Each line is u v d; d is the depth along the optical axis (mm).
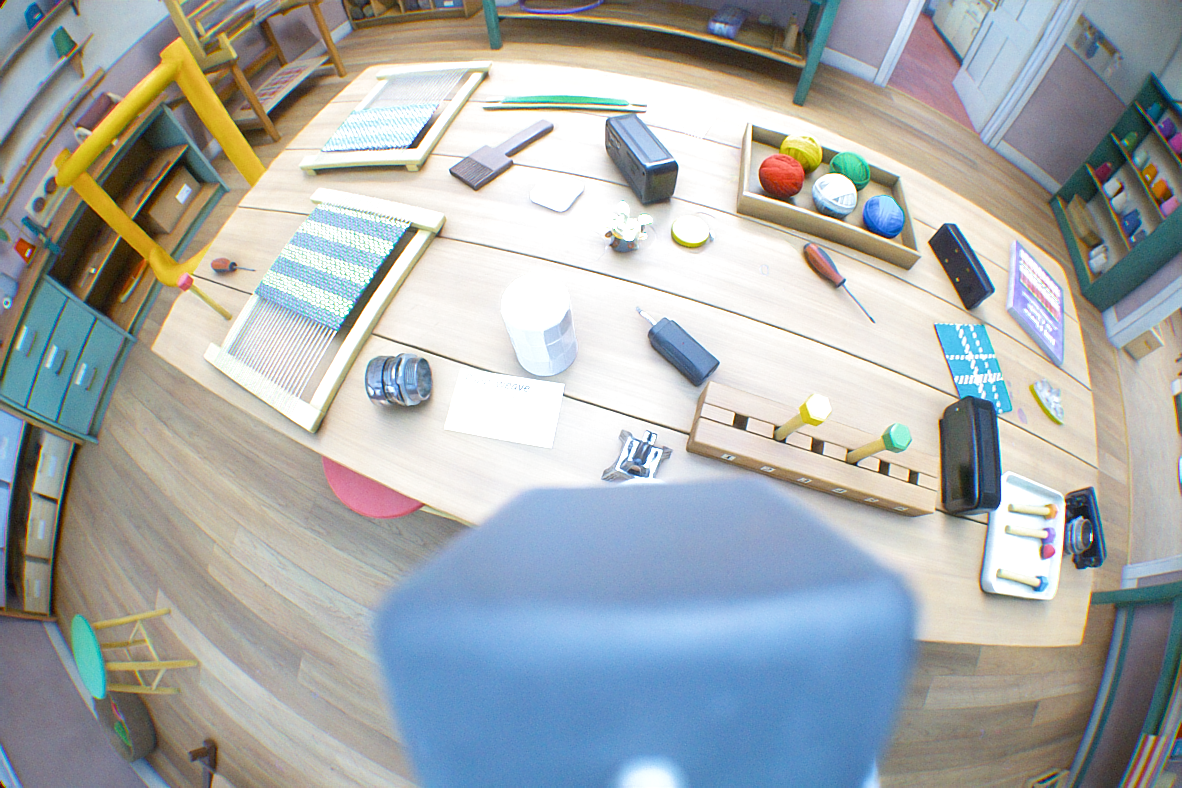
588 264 546
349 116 650
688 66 1926
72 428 1003
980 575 396
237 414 1250
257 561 1076
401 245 564
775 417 429
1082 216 1426
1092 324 1416
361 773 851
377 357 447
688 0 2004
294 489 1165
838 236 552
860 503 439
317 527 1126
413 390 440
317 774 828
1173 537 887
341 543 1113
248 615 1010
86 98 680
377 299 514
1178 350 1412
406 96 713
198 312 540
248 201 629
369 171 628
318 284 506
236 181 1725
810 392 486
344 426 473
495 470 457
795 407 479
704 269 544
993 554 384
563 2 1872
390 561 1101
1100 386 1278
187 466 1176
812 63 1554
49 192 694
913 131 1841
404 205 552
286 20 1766
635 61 1934
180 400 1269
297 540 1109
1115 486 1085
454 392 486
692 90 698
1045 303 528
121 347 1281
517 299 403
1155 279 922
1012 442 457
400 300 531
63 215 718
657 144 533
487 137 644
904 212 563
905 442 325
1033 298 530
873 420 473
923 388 487
